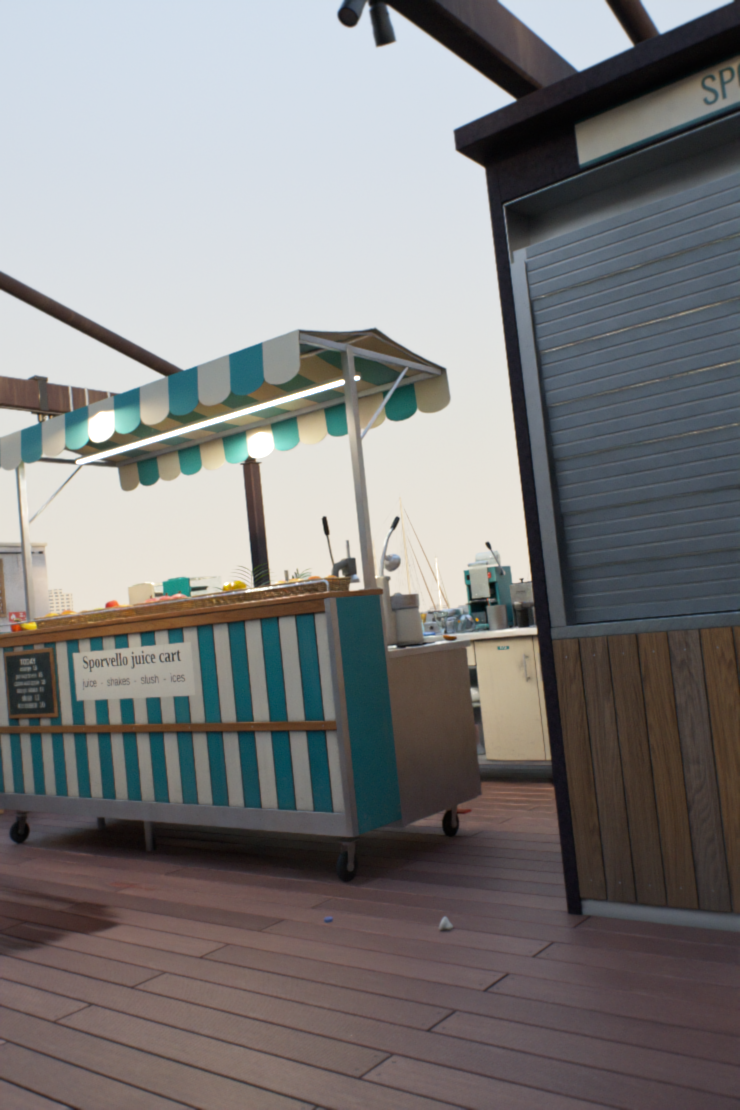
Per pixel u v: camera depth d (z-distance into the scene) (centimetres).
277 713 399.4
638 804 301.6
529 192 323.6
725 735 284.6
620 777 305.2
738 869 282.5
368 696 391.7
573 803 315.4
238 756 414.0
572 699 315.3
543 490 321.2
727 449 287.9
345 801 375.9
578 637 314.3
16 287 670.2
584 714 312.7
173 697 440.0
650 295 299.3
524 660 544.8
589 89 296.1
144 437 538.7
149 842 477.9
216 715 422.2
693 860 291.5
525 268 324.8
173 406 429.8
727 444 287.9
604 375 310.1
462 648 455.0
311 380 481.3
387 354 450.6
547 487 320.3
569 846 316.4
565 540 322.7
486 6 293.6
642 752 300.6
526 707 549.2
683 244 291.7
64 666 492.1
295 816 392.5
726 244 284.6
